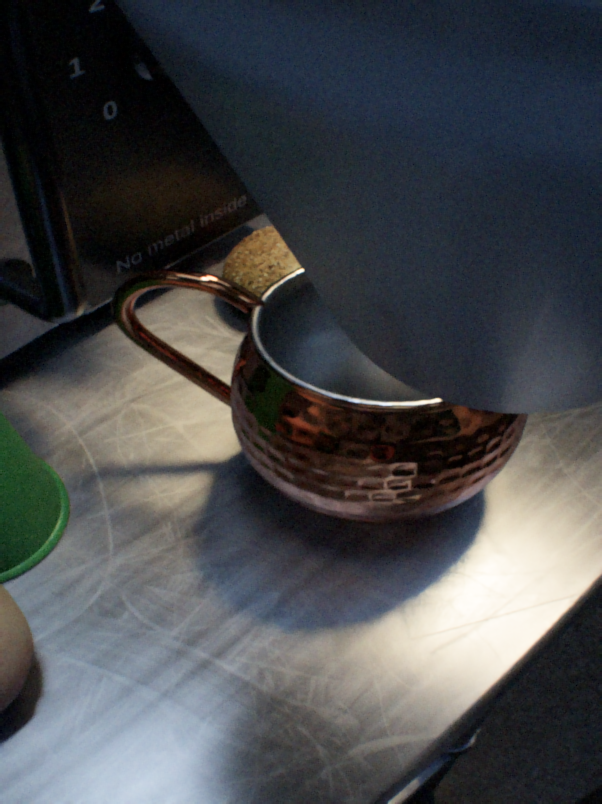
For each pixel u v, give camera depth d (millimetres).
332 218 85
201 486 399
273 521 387
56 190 318
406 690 335
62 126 357
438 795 1129
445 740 322
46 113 292
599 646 1279
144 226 435
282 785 308
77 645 347
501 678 338
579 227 68
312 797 305
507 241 74
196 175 438
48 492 375
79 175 383
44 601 360
